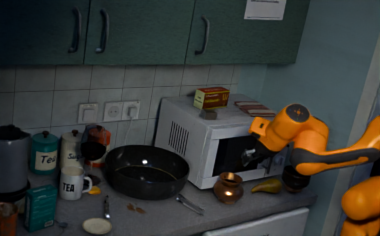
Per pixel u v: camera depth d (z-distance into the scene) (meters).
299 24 2.178
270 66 2.622
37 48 1.544
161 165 2.156
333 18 2.299
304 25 2.432
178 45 1.846
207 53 1.939
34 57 1.549
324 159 1.495
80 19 1.546
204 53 1.930
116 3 1.643
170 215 1.832
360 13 2.188
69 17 1.568
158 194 1.882
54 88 1.983
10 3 1.451
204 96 2.115
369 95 2.161
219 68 2.445
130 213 1.799
